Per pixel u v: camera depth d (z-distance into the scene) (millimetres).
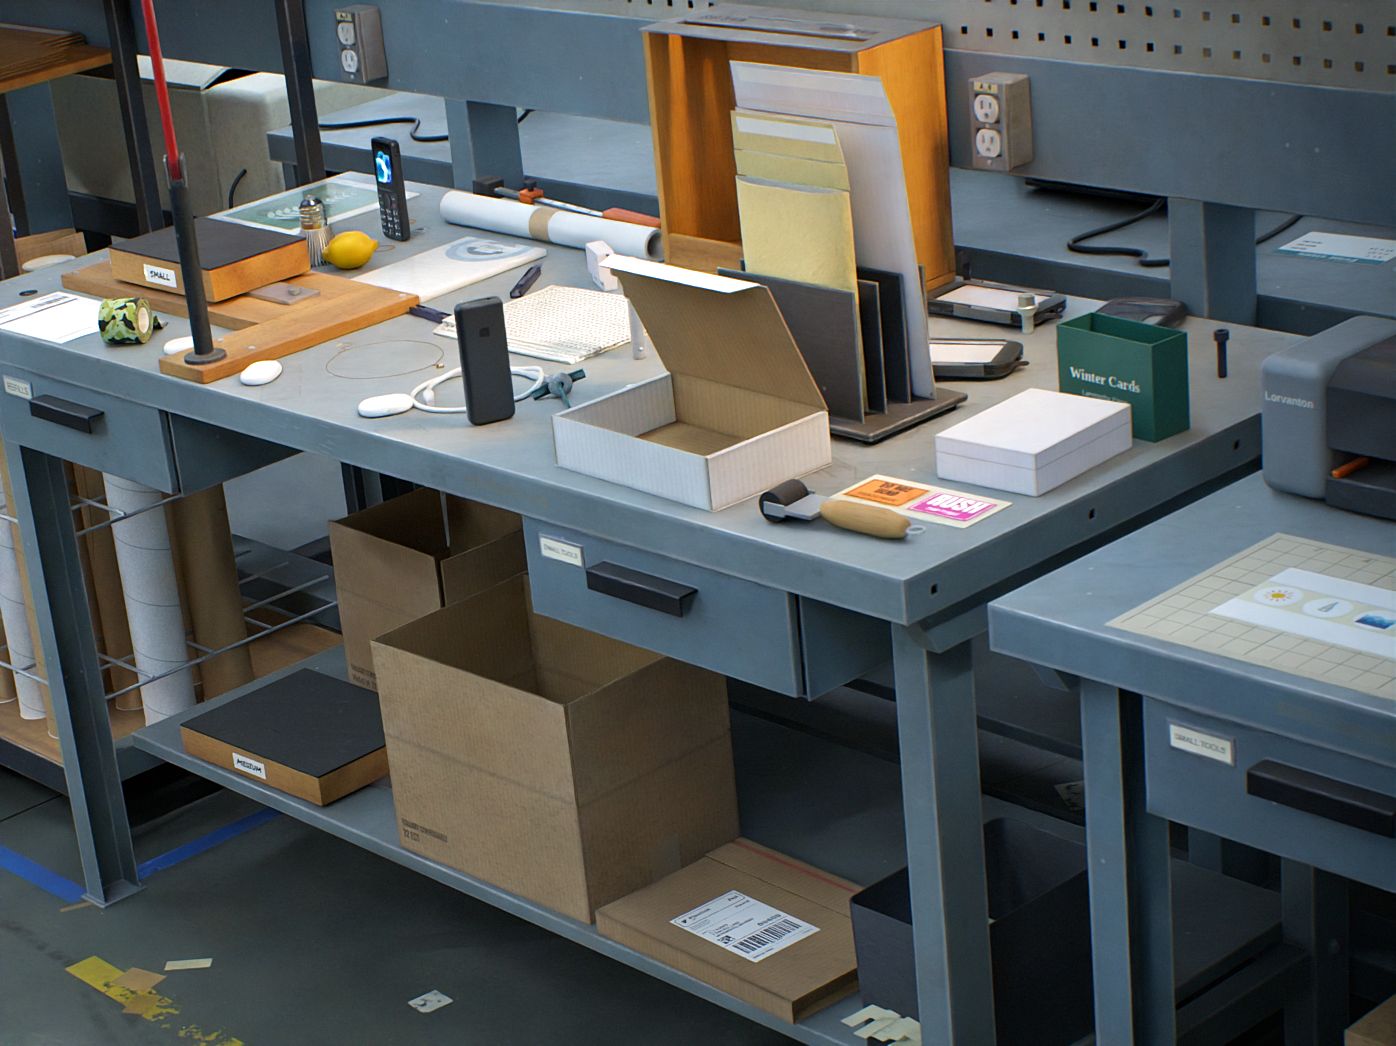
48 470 4235
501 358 3305
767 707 4765
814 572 2856
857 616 2972
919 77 3486
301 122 4503
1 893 4497
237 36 4618
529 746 3620
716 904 3593
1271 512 2803
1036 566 2903
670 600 3009
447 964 4120
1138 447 3005
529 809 3665
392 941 4201
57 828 4683
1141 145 3342
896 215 3087
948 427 3130
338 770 4048
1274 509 2809
